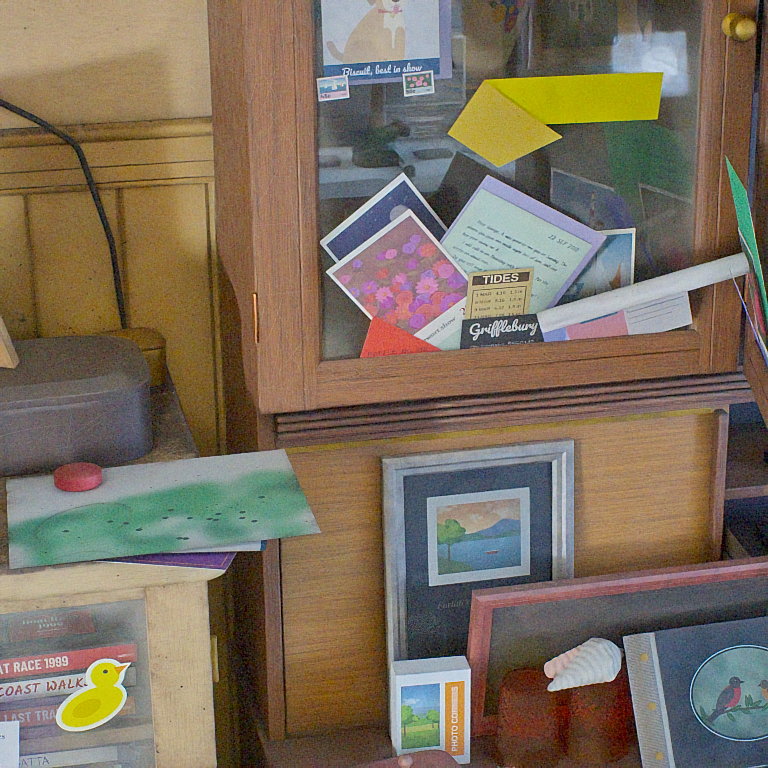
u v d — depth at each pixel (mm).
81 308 1990
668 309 1821
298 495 1607
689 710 1847
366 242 1714
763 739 1857
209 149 1957
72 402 1667
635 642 1850
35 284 1972
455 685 1851
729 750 1847
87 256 1972
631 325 1833
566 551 1916
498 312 1796
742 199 1672
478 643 1858
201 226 1990
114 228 1969
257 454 1703
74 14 1895
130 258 1984
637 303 1761
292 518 1560
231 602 2150
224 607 2150
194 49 1936
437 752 1851
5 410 1653
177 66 1938
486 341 1812
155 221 1976
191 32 1929
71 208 1951
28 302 1974
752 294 1786
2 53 1892
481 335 1806
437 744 1872
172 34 1925
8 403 1651
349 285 1737
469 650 1870
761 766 1858
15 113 1915
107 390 1675
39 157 1919
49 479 1662
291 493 1612
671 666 1853
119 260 1982
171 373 2038
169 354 2030
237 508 1585
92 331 2001
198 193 1977
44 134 1909
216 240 1999
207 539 1526
